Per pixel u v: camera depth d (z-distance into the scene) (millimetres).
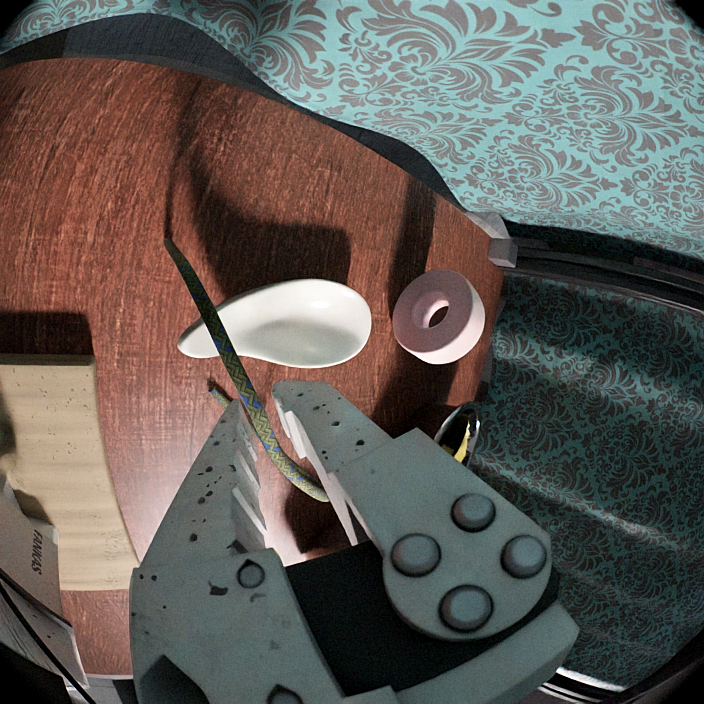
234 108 123
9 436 72
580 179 152
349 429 69
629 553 202
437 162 223
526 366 355
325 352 185
